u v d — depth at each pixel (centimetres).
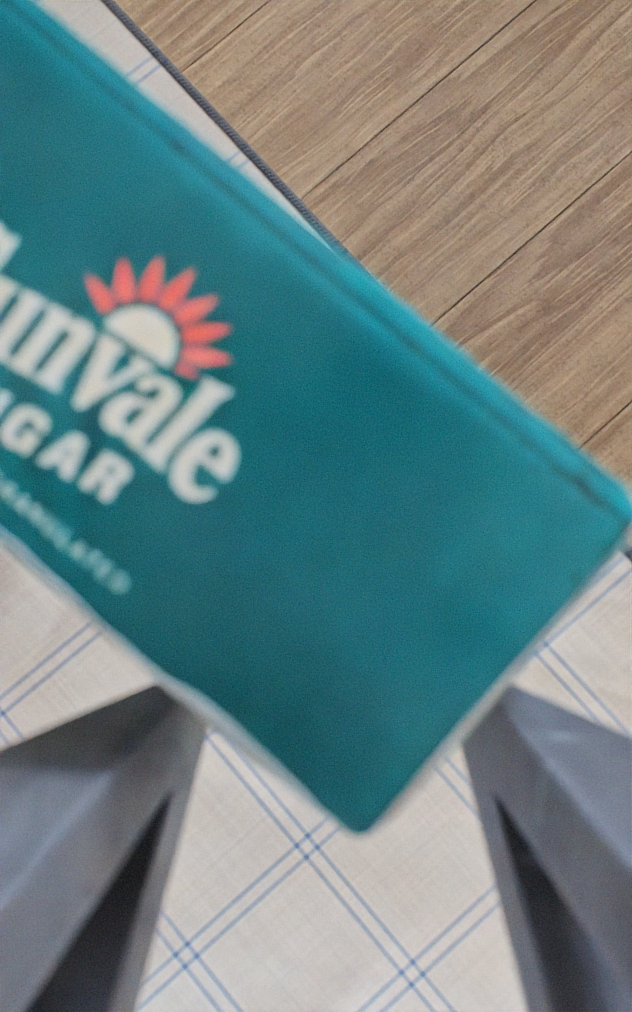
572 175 125.0
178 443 10.5
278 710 10.5
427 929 37.8
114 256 10.6
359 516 10.5
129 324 10.6
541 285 122.6
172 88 43.9
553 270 122.9
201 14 129.7
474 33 128.6
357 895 38.0
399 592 10.5
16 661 39.7
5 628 40.0
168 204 10.6
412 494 10.5
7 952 8.1
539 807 10.9
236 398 10.5
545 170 125.2
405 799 10.6
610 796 9.9
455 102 127.0
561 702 39.1
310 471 10.5
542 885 11.9
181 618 10.5
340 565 10.5
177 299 10.5
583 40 128.1
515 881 12.0
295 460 10.5
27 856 8.7
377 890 38.0
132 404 10.5
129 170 10.6
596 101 126.7
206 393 10.5
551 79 127.3
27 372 10.6
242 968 37.6
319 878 38.1
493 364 121.0
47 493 10.6
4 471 10.6
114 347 10.6
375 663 10.4
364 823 10.4
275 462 10.5
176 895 38.1
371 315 10.5
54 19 10.8
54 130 10.6
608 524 10.4
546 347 121.2
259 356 10.5
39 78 10.7
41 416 10.6
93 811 9.9
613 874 8.9
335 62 128.2
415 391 10.5
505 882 12.4
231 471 10.5
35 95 10.7
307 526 10.5
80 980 11.1
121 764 10.7
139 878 12.0
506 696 12.9
